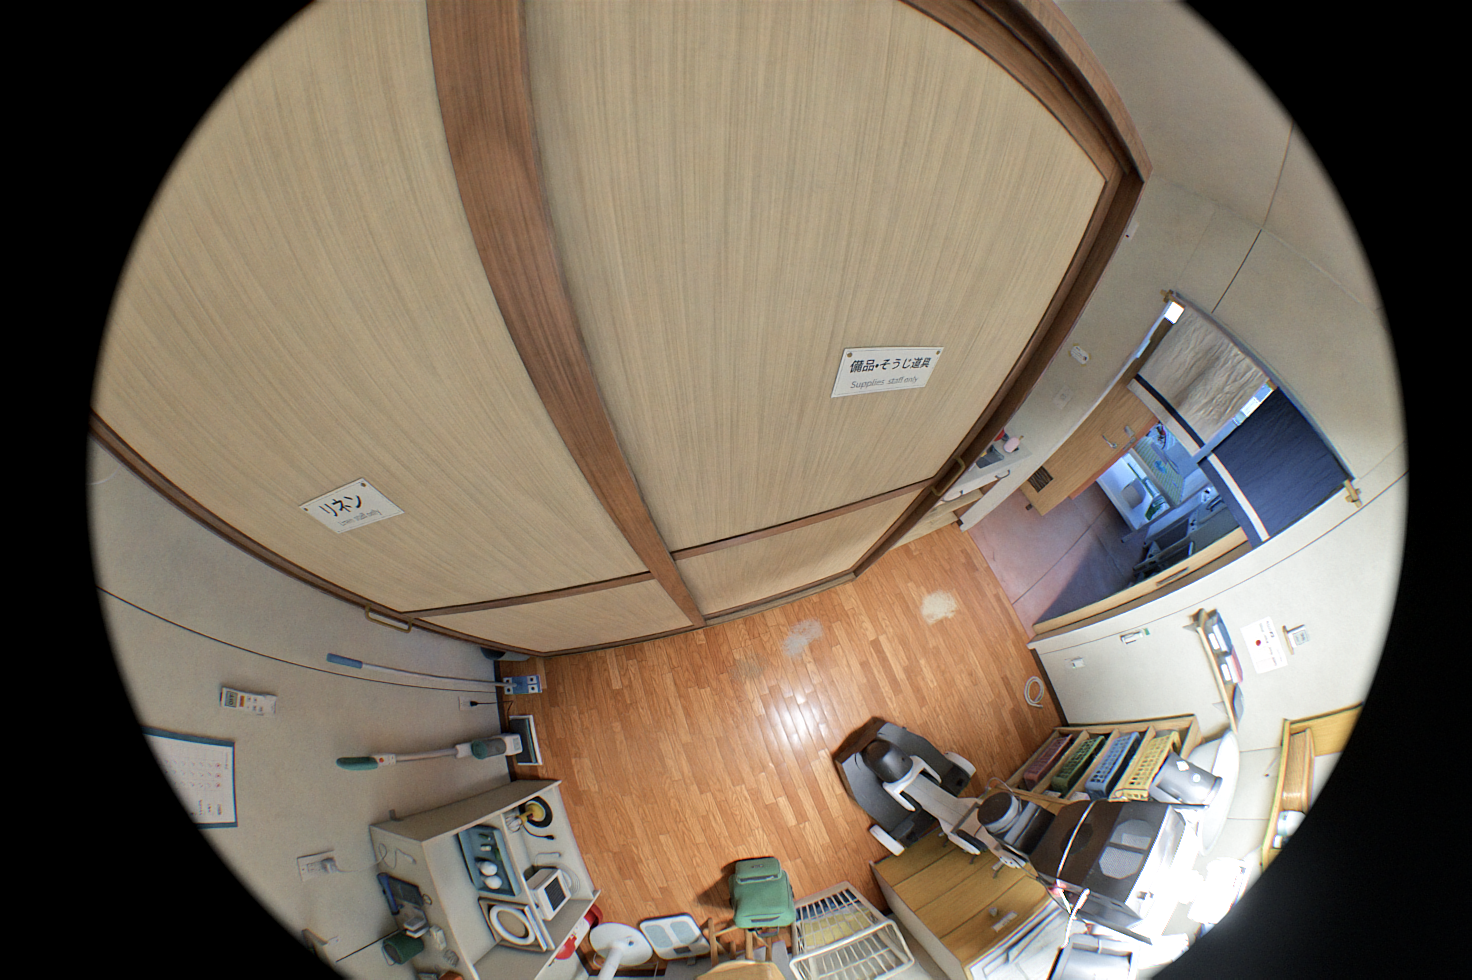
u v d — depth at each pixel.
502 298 0.159
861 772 0.884
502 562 0.441
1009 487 1.433
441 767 0.482
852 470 0.632
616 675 1.270
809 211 0.209
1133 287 0.483
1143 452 1.566
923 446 0.657
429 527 0.308
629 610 0.862
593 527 0.444
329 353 0.102
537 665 1.233
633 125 0.116
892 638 1.438
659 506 0.516
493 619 0.654
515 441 0.272
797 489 0.620
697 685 1.279
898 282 0.293
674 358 0.304
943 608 1.531
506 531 0.379
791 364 0.359
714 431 0.413
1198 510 1.032
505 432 0.258
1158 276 0.363
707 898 0.521
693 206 0.185
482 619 0.635
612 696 1.198
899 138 0.150
